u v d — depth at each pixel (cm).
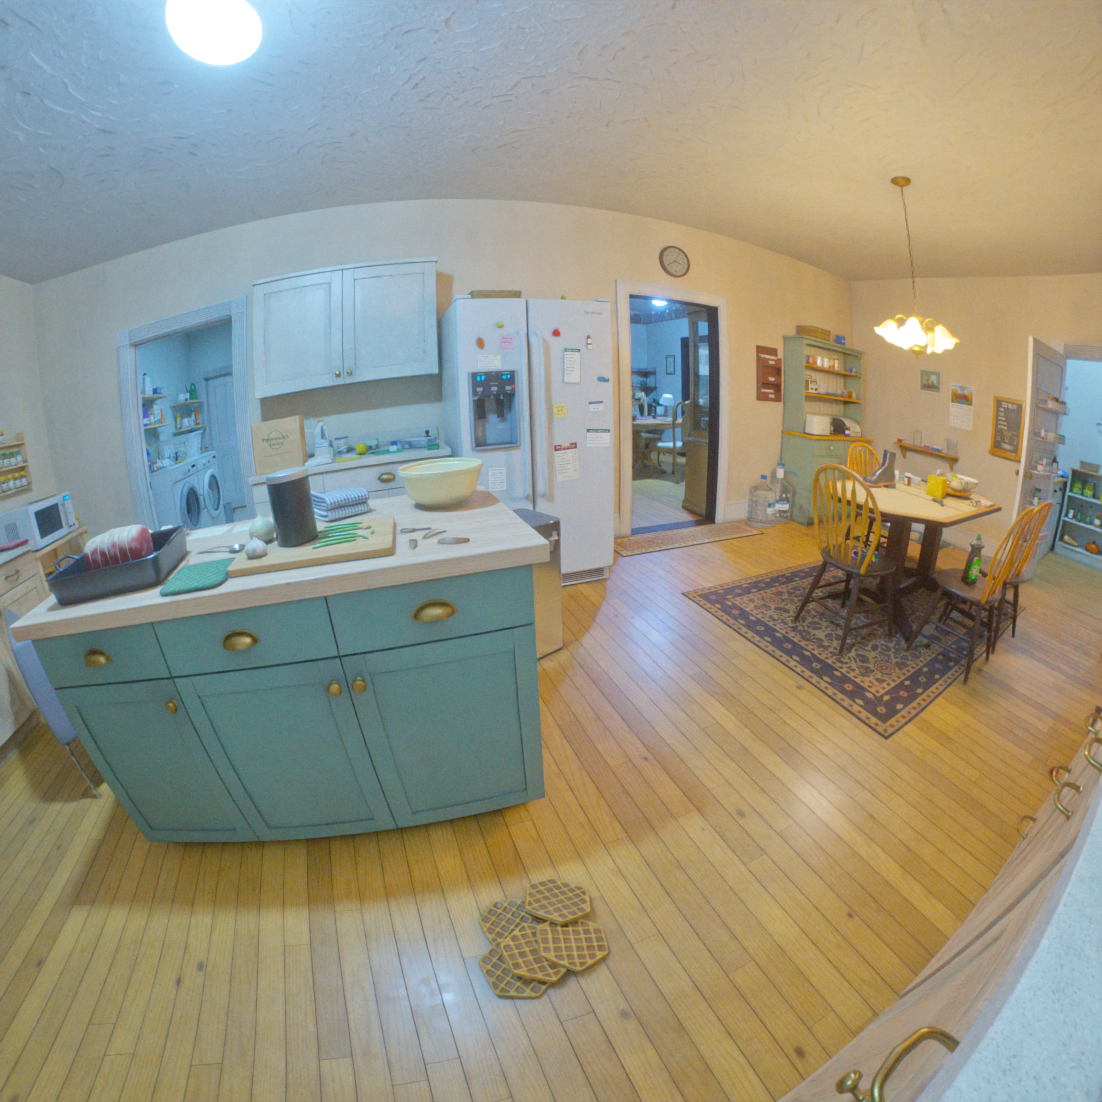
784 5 68.8
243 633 88.0
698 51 99.8
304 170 175.3
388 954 85.0
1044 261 175.0
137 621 74.9
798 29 77.2
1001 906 39.7
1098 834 18.5
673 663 219.9
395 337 264.3
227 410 545.2
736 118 145.6
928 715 154.7
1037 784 98.0
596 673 215.6
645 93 135.4
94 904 69.2
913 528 407.9
